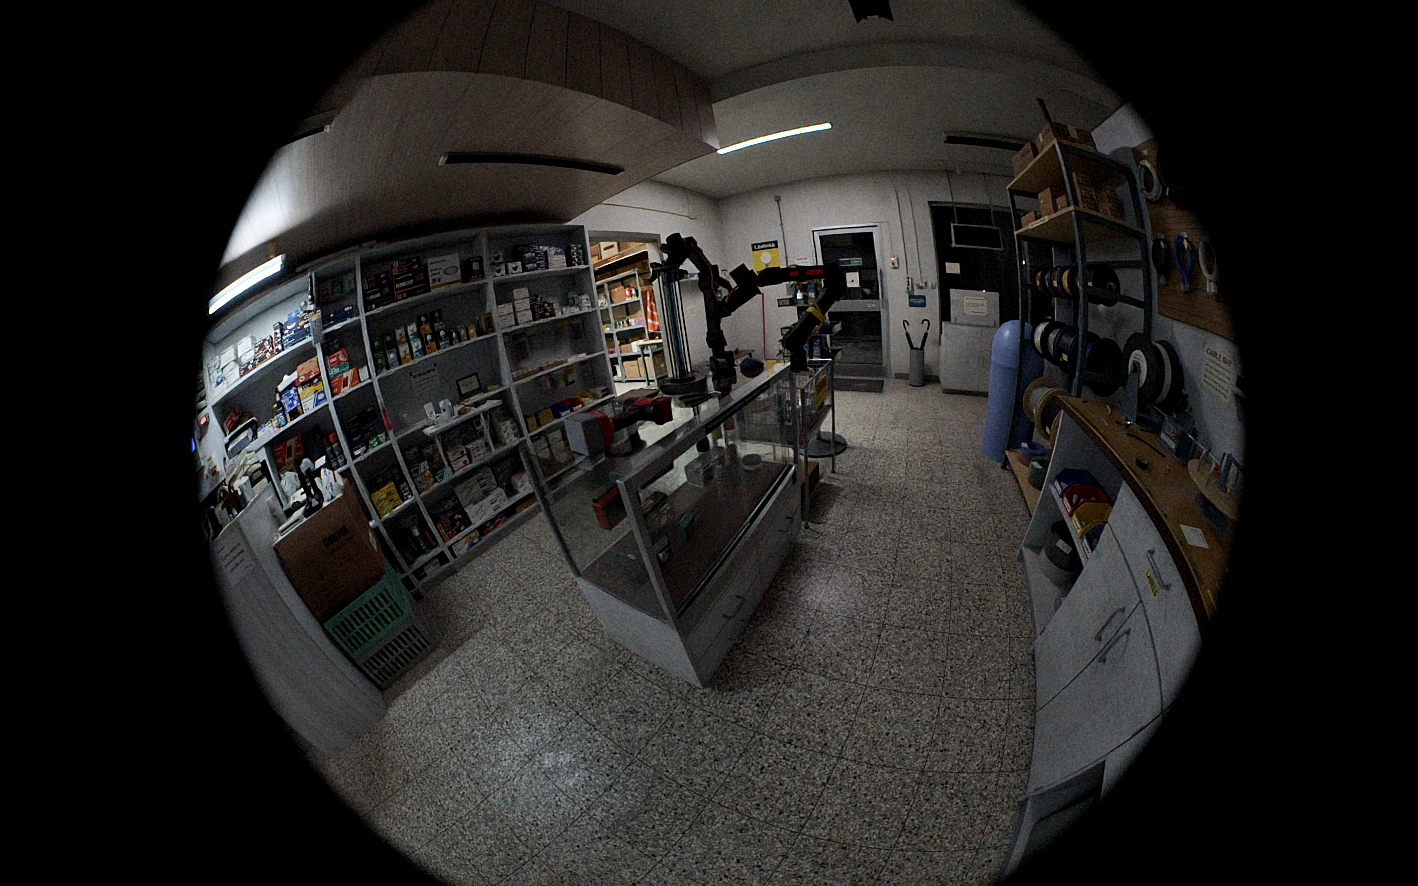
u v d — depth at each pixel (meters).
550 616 1.358
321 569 0.573
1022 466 1.583
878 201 3.269
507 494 2.147
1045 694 0.440
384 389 1.317
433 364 1.620
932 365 3.827
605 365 2.761
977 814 0.249
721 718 0.871
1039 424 1.369
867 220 3.468
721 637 1.018
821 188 3.548
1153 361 0.367
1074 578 0.775
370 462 1.249
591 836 0.402
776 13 0.649
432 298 1.453
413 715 0.627
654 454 0.703
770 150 2.639
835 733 0.742
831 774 0.602
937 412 2.959
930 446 2.373
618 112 0.974
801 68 1.085
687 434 0.781
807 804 0.517
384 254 1.048
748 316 4.932
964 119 1.335
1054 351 1.116
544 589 1.537
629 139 1.270
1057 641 0.524
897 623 1.098
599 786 0.600
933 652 0.915
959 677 0.770
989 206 2.544
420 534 1.453
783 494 1.388
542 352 2.403
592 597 1.025
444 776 0.422
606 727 0.835
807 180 3.578
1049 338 1.204
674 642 0.837
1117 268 0.604
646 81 0.970
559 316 2.254
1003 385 1.772
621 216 2.868
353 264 0.873
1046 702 0.410
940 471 2.029
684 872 0.310
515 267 1.870
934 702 0.723
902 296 3.683
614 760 0.707
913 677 0.850
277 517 0.456
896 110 1.541
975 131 1.456
